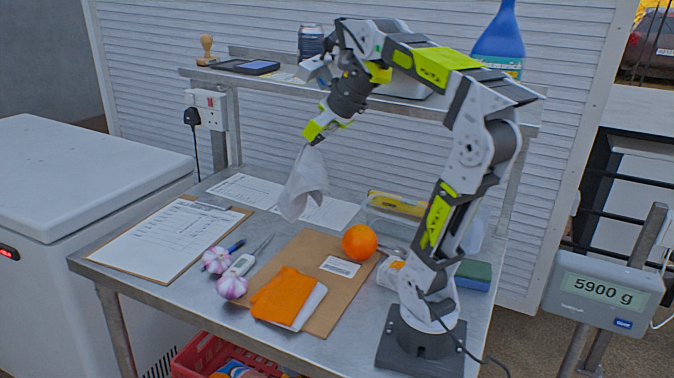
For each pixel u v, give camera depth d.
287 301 0.782
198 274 0.889
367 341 0.747
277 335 0.750
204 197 1.184
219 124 1.315
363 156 1.632
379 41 0.618
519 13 1.224
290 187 0.854
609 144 1.638
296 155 1.767
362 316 0.801
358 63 0.684
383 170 1.619
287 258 0.943
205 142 1.961
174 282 0.863
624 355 1.847
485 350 1.839
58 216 1.065
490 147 0.498
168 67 1.877
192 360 1.311
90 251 0.943
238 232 1.035
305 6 1.493
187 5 1.704
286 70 1.101
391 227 1.086
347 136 1.627
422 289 0.658
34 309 1.240
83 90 3.545
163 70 1.899
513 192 1.015
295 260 0.938
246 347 0.765
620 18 1.127
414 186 1.589
